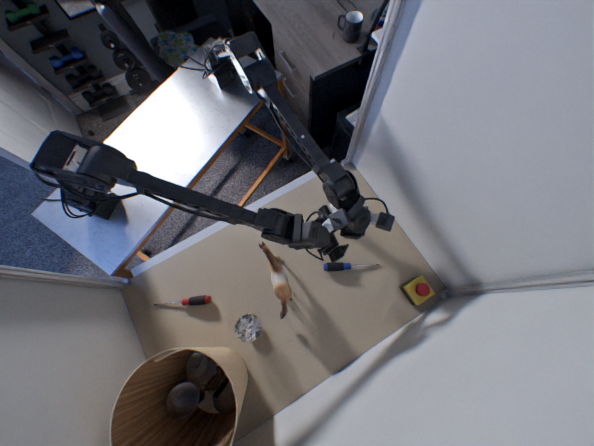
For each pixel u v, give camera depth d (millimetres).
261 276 911
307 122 1561
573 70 339
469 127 511
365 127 833
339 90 1440
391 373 579
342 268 892
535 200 469
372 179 965
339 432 477
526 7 349
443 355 516
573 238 445
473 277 735
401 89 617
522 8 353
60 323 617
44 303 606
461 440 303
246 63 1192
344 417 518
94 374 629
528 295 540
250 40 721
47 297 622
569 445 231
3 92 1365
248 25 1981
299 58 1220
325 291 893
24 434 442
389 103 678
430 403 400
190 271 919
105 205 938
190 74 1176
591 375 283
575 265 465
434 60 505
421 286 818
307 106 1442
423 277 852
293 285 900
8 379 462
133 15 1703
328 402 635
